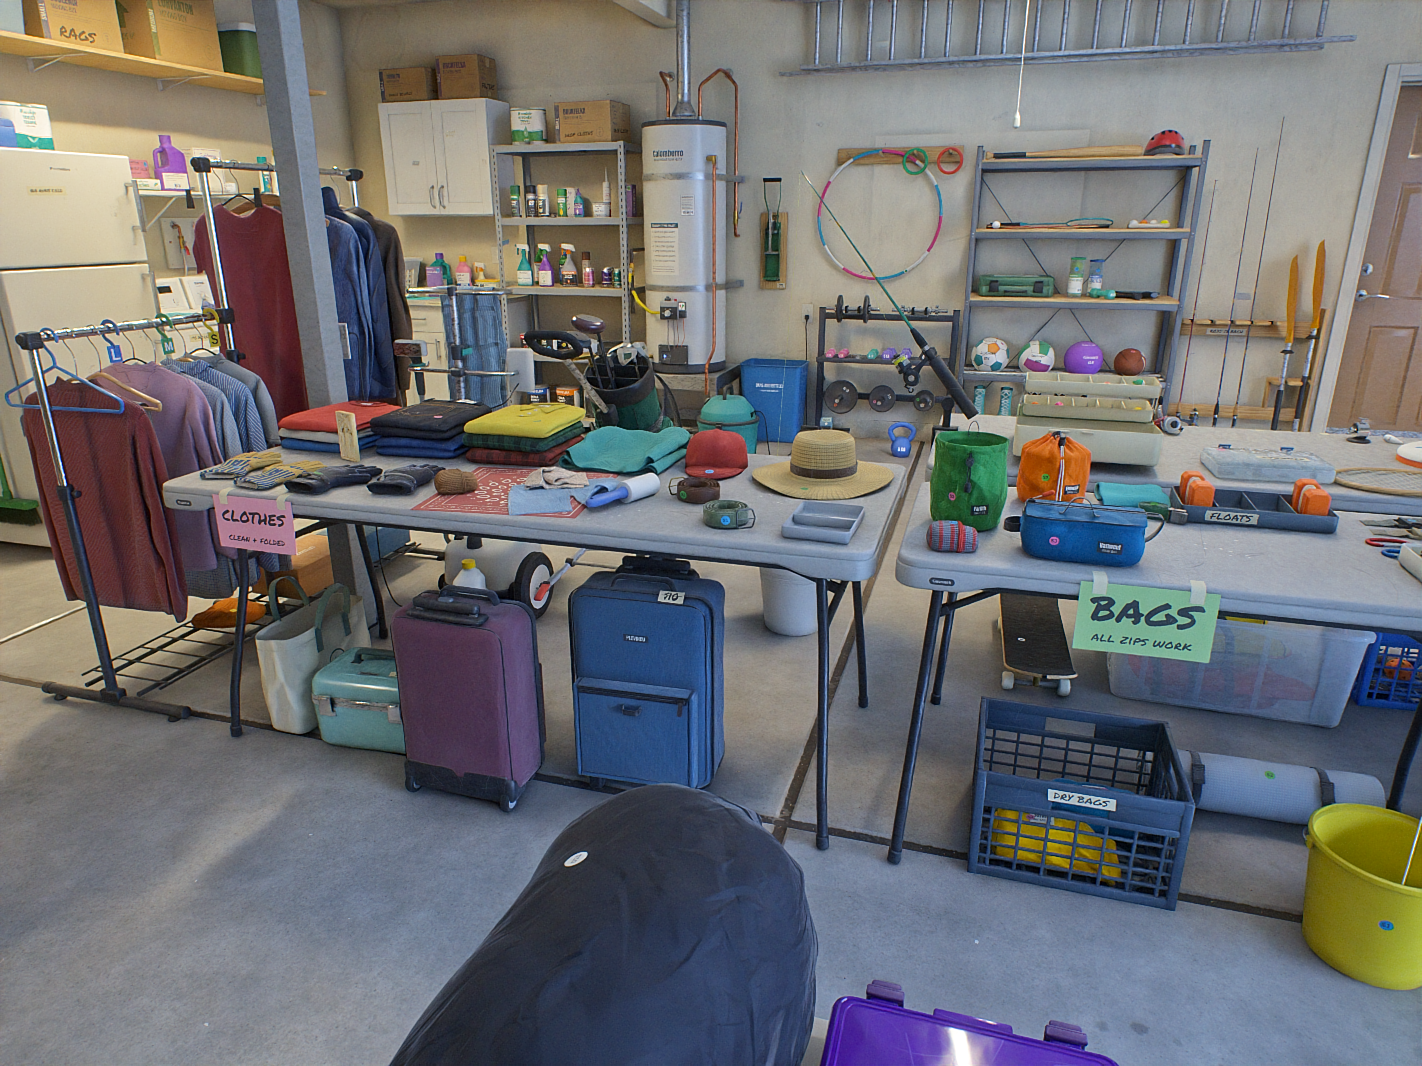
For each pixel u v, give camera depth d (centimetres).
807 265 589.1
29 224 370.6
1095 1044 161.6
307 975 177.2
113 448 254.5
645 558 228.1
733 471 240.8
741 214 591.6
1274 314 520.6
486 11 600.4
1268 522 196.8
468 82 589.6
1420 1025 165.1
